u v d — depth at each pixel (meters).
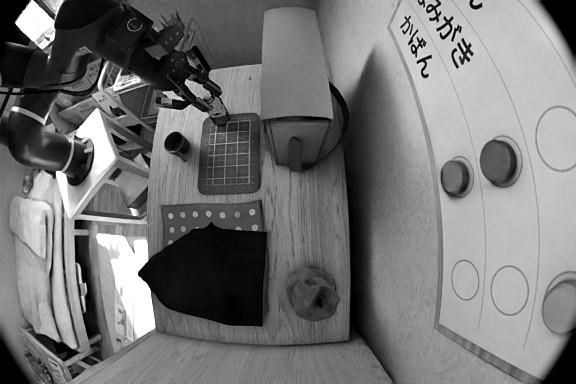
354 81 0.454
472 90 0.115
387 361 0.279
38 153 0.351
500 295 0.090
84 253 1.223
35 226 0.781
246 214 0.412
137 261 1.205
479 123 0.116
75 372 0.770
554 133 0.051
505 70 0.077
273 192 0.419
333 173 0.422
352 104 0.493
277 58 0.255
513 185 0.089
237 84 0.463
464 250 0.139
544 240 0.061
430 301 0.200
